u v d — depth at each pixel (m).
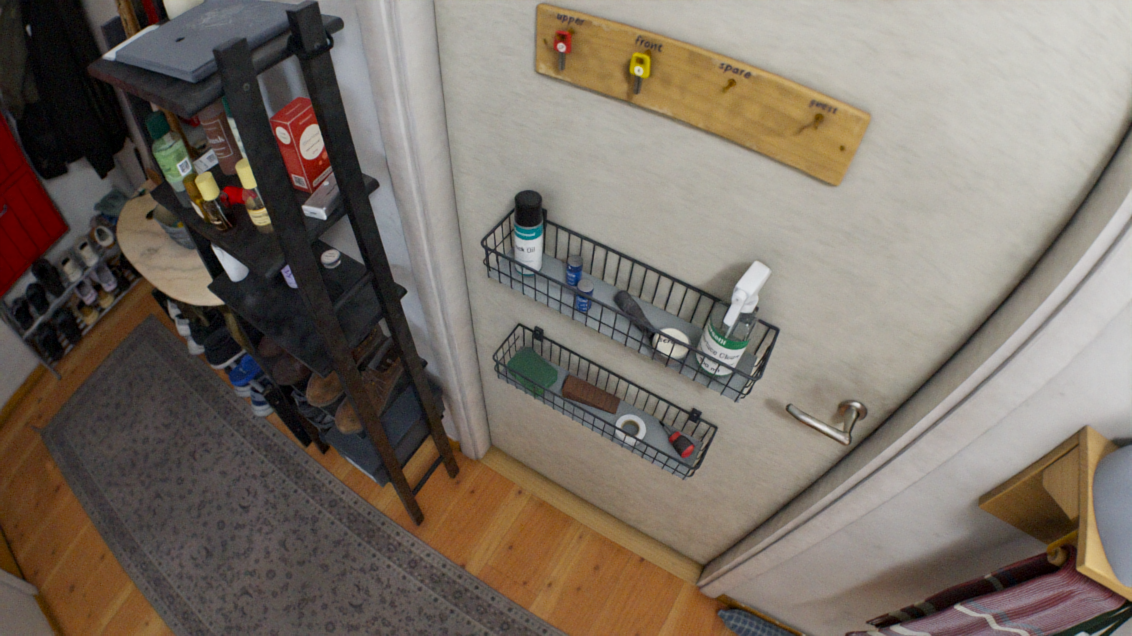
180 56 0.519
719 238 0.684
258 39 0.546
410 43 0.652
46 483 1.545
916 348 0.613
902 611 0.766
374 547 1.574
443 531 1.628
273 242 0.734
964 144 0.416
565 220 0.824
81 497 1.537
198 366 1.931
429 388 1.282
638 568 1.581
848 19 0.406
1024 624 0.532
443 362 1.297
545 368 1.104
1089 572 0.342
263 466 1.707
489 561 1.578
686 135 0.602
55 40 1.076
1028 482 0.531
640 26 0.530
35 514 1.457
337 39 0.698
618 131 0.651
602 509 1.671
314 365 0.929
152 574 1.423
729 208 0.642
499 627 1.453
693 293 0.783
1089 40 0.264
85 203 1.950
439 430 1.450
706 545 1.439
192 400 1.838
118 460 1.652
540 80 0.655
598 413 1.082
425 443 1.808
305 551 1.545
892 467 0.681
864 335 0.651
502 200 0.870
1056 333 0.401
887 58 0.410
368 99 0.763
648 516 1.507
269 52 0.540
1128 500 0.330
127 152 1.825
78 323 2.029
